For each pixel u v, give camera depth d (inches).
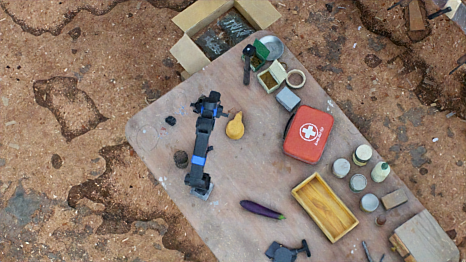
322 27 187.57
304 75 150.31
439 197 174.49
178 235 171.48
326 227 141.53
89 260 169.87
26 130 179.19
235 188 144.20
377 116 180.48
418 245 135.18
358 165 145.65
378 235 141.52
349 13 188.76
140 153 146.27
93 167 176.46
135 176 175.38
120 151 177.66
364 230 141.80
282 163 145.73
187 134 147.47
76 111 180.25
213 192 143.95
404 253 137.92
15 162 176.78
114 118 180.16
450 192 174.85
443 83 182.85
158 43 186.13
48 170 176.21
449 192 174.85
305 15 188.56
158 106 149.22
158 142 146.96
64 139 178.53
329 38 186.66
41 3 188.58
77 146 178.01
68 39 186.40
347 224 141.71
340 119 148.49
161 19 188.12
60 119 180.05
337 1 189.76
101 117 180.23
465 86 182.88
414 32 187.21
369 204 140.76
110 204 173.79
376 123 179.94
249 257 140.20
